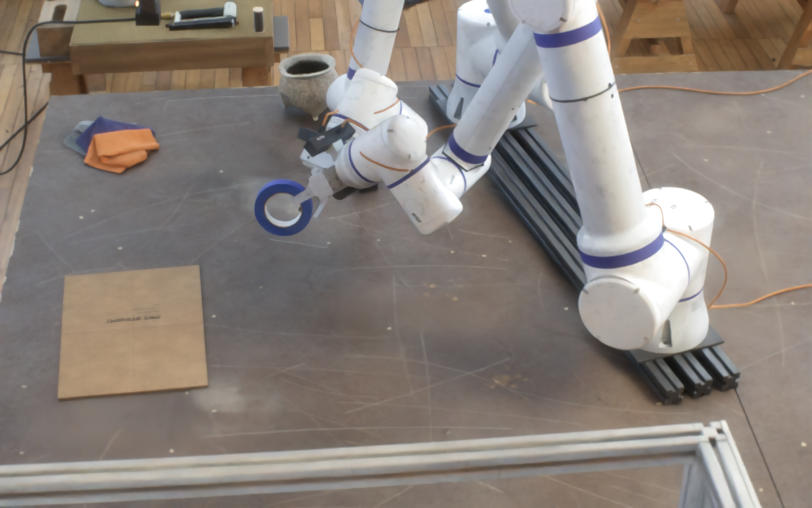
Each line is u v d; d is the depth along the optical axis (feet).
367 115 10.086
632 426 9.023
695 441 4.716
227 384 9.338
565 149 8.395
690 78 12.964
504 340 9.751
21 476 4.573
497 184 11.343
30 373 9.398
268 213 10.152
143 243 10.683
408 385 9.349
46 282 10.257
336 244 10.694
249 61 15.656
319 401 9.208
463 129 9.301
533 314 9.996
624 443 4.709
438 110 12.378
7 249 15.628
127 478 4.547
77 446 8.814
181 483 4.575
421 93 12.663
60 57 15.916
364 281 10.307
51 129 12.105
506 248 10.668
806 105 12.574
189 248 10.634
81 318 9.880
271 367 9.489
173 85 18.821
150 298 10.084
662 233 8.618
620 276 8.509
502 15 10.625
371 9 10.426
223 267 10.435
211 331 9.804
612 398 9.250
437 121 12.248
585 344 9.719
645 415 9.111
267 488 4.624
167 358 9.528
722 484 4.544
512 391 9.306
